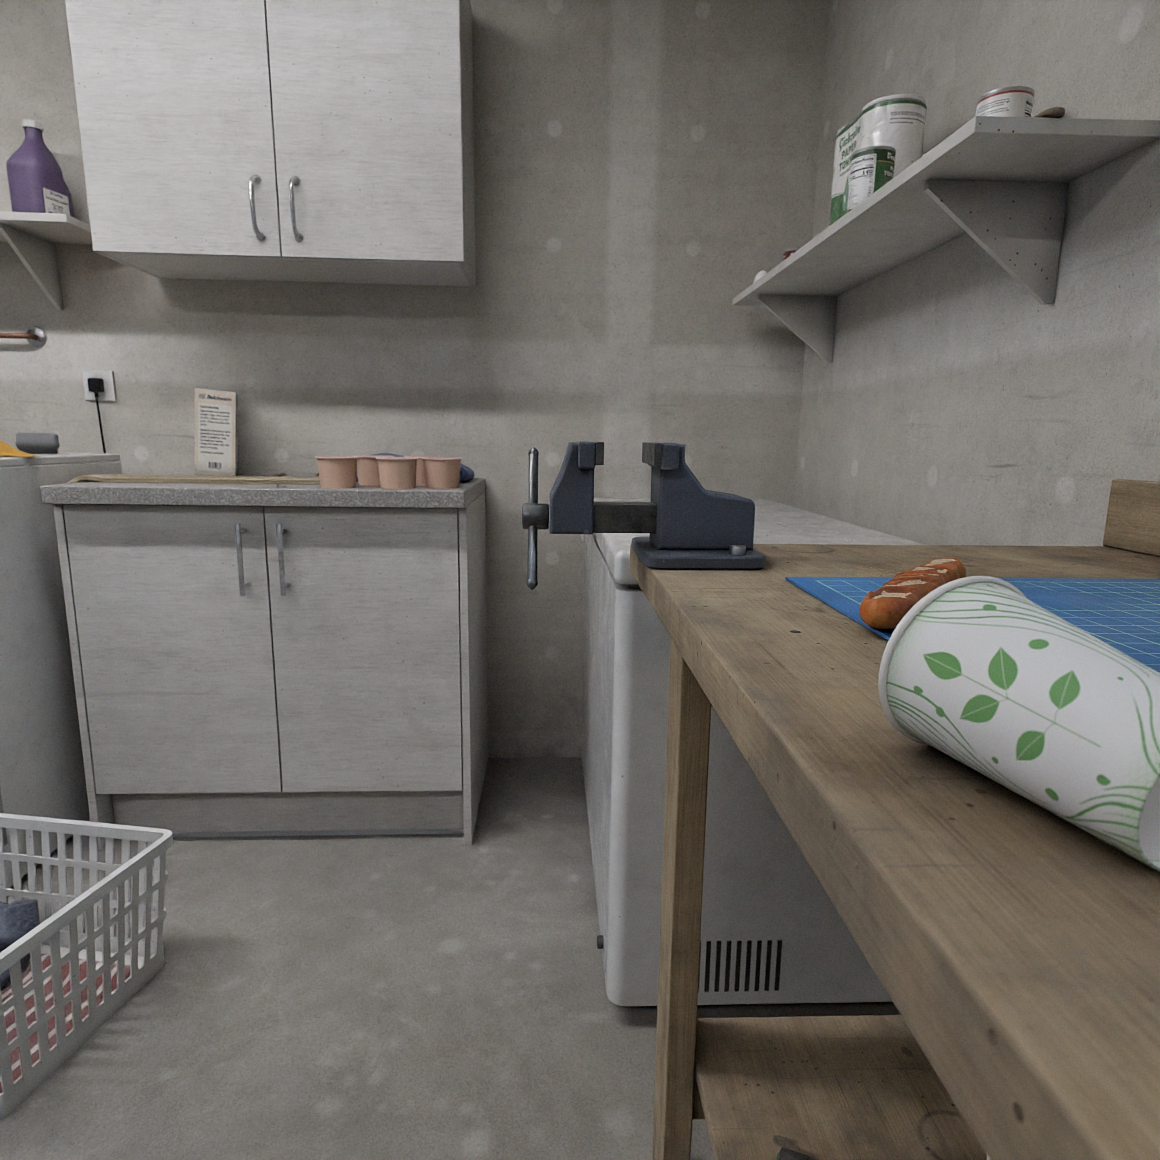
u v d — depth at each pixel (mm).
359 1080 1281
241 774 1945
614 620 1283
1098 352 1099
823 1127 942
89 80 1846
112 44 1834
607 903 1402
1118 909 232
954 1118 958
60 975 1283
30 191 2029
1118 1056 177
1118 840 250
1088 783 252
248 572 1848
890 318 1763
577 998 1471
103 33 1829
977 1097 196
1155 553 963
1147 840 251
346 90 1873
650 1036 1381
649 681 1276
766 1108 967
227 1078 1283
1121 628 572
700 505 851
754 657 493
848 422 2004
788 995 1402
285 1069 1301
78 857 1566
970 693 294
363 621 1883
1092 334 1111
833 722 381
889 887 246
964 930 221
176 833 2034
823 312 2083
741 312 2321
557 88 2183
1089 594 699
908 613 327
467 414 2344
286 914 1716
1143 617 609
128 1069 1299
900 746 353
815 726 376
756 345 2342
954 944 215
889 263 1693
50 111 2140
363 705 1924
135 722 1907
